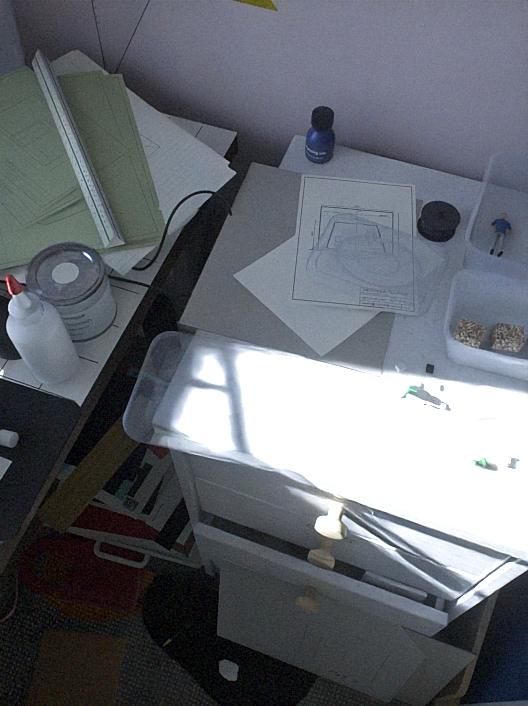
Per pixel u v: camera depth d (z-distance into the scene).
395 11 0.744
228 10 0.816
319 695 1.186
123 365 1.550
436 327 0.734
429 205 0.799
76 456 1.303
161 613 1.253
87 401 0.696
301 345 0.716
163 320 1.314
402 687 1.125
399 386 0.694
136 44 0.907
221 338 0.722
